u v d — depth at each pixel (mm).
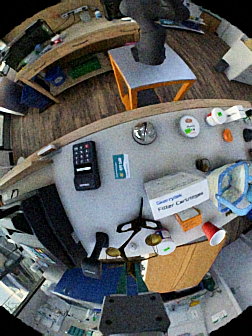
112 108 1244
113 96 1224
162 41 223
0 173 1137
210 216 392
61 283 933
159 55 317
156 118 374
